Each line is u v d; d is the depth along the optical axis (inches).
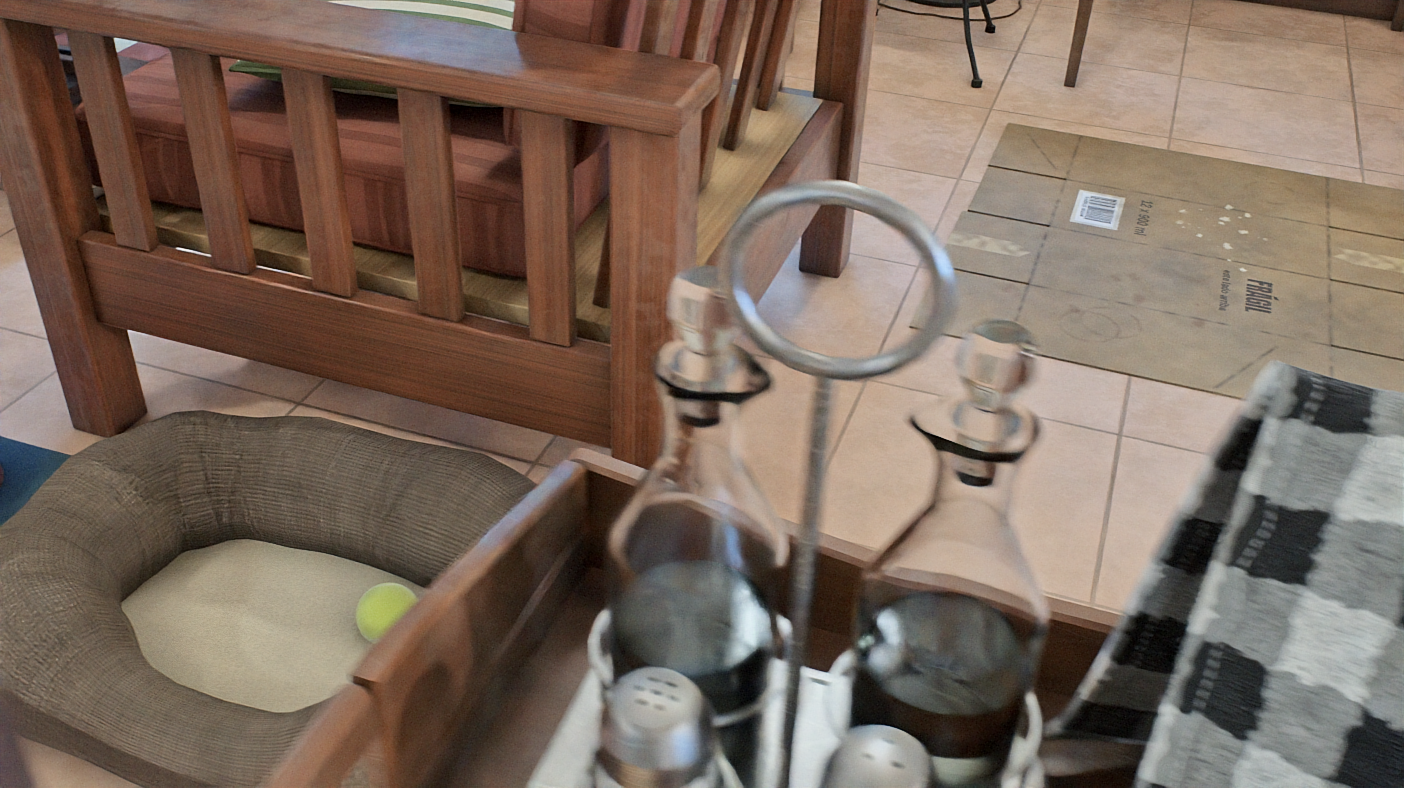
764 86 76.51
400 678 15.68
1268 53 121.27
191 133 57.81
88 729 49.39
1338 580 12.88
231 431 59.59
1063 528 65.91
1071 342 79.72
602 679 17.08
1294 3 131.48
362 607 54.49
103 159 60.40
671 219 50.60
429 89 50.04
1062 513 66.86
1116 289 85.06
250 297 61.57
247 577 57.87
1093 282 85.71
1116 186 97.35
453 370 59.65
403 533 56.86
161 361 75.51
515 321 59.46
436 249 56.57
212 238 60.69
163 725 48.94
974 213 93.15
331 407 72.39
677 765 14.42
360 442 58.85
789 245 73.29
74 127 61.89
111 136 59.49
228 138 57.60
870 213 12.07
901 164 99.70
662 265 51.83
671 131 47.50
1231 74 116.73
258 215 63.22
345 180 60.25
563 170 52.30
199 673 53.46
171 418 59.85
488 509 55.93
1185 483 69.14
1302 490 13.12
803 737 18.36
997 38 122.39
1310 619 13.04
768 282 70.49
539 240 54.49
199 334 64.05
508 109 55.64
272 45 51.42
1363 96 113.46
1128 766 18.49
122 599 57.21
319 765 14.28
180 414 60.27
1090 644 18.86
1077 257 88.37
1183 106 110.49
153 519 57.38
